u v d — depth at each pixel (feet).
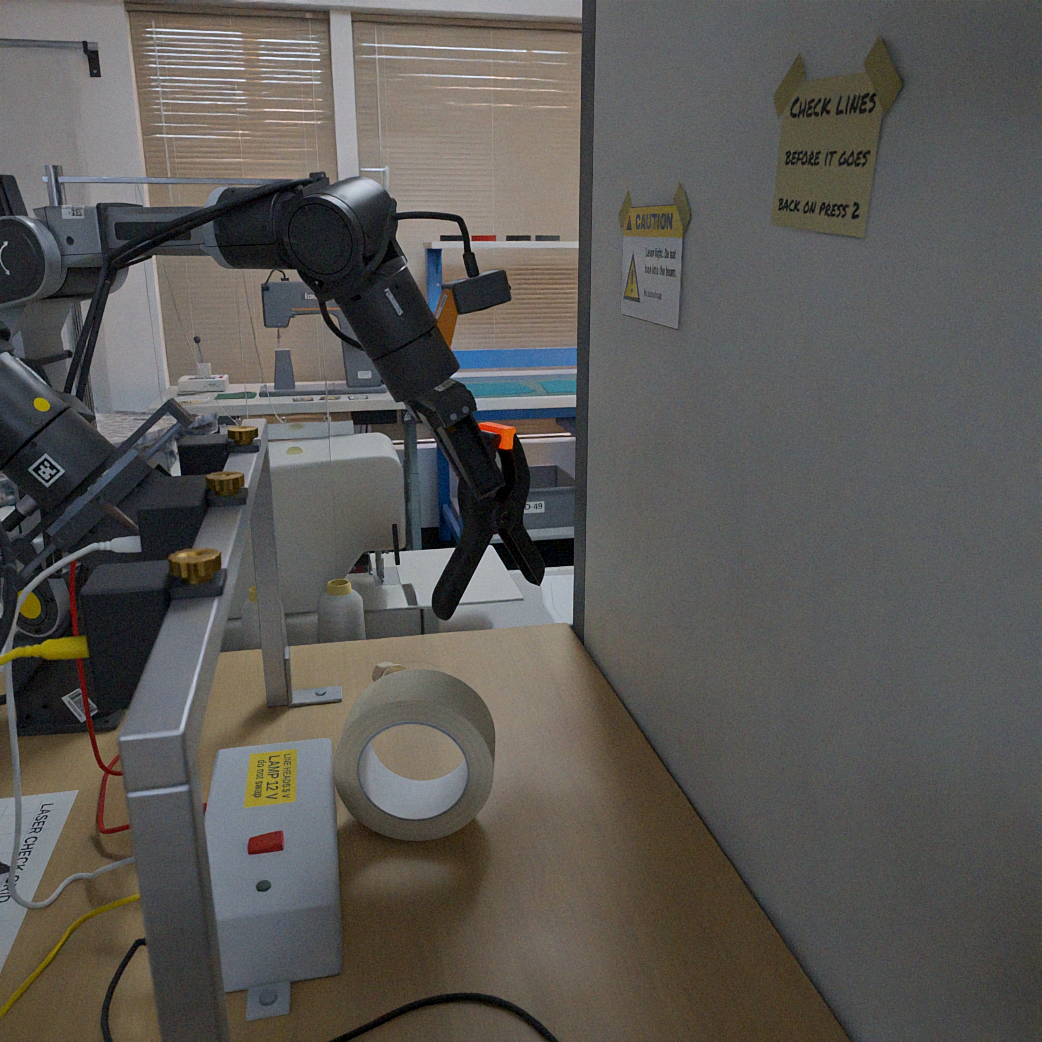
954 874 1.374
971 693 1.312
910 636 1.443
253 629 3.512
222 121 12.101
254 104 12.129
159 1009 1.036
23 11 11.182
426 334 2.223
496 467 2.309
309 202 2.047
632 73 2.495
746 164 1.882
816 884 1.785
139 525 1.667
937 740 1.393
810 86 1.618
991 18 1.192
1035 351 1.154
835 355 1.602
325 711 2.825
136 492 1.900
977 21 1.217
